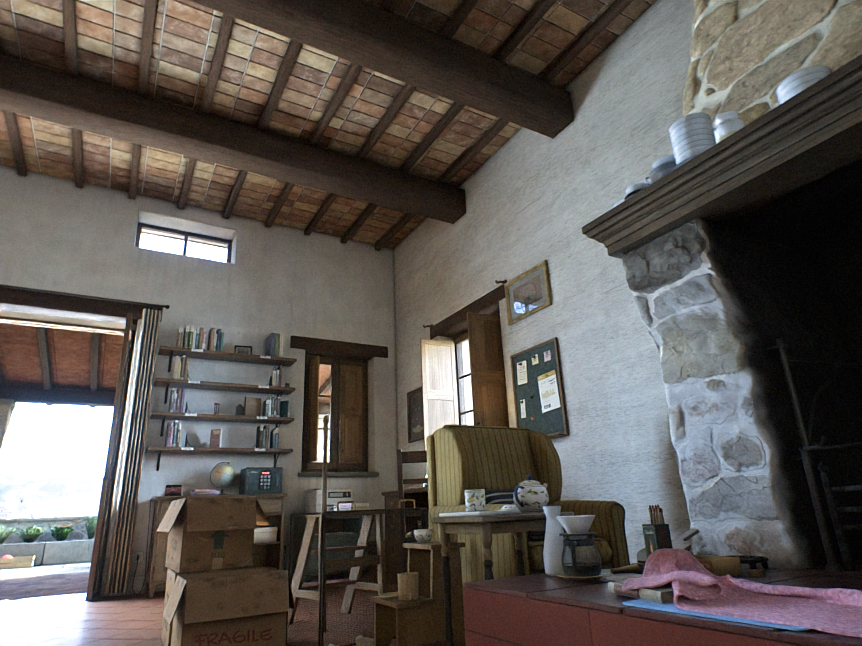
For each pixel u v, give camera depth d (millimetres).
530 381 4518
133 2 3711
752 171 1791
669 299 2136
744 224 2086
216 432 5410
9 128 4722
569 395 4124
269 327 6151
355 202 6194
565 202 4435
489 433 3325
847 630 885
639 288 2224
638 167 3815
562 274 4359
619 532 2832
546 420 4292
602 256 4007
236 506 2854
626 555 2810
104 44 4018
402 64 3834
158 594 4718
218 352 5549
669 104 3650
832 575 1524
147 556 4951
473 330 4985
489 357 4971
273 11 3395
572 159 4426
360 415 6527
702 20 2618
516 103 4247
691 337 2109
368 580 5072
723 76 2363
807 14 2077
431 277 6286
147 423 5266
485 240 5396
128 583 4812
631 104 3945
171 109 4484
